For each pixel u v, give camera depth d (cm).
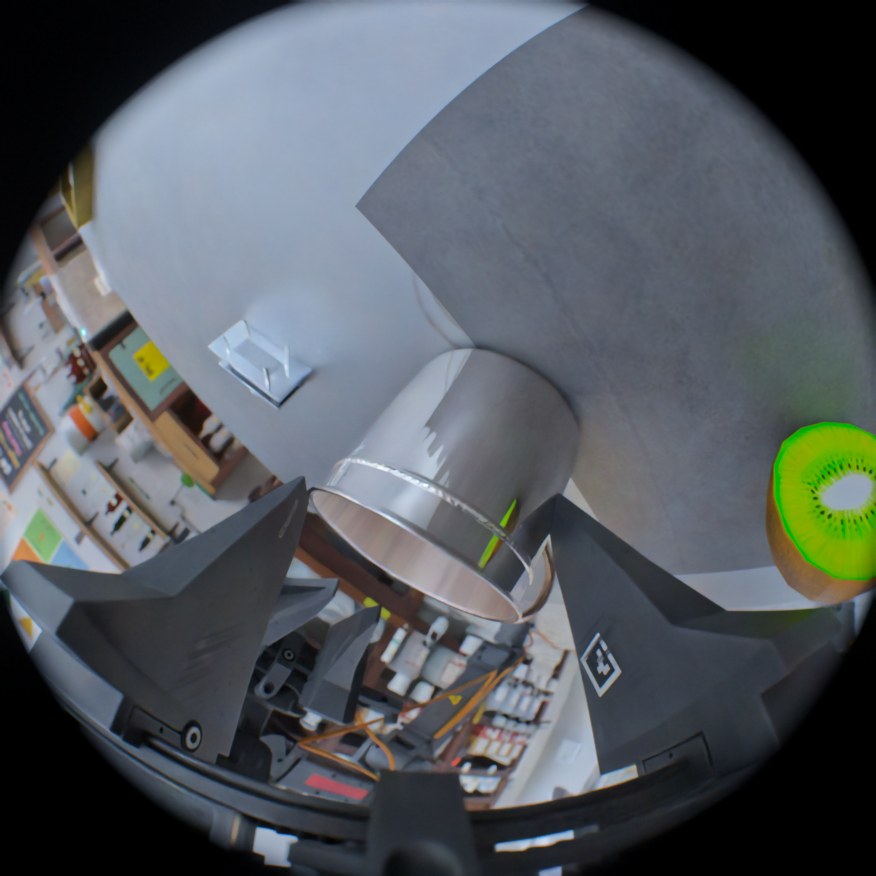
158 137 8.3
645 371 8.8
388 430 9.2
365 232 9.9
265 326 16.5
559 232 7.2
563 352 9.8
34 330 104.4
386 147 7.3
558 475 9.7
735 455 8.7
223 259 13.9
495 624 71.9
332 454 24.2
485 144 6.2
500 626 57.4
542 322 9.4
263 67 5.4
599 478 12.9
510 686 262.4
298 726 164.7
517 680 263.7
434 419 8.9
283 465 32.7
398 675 185.9
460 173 7.0
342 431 20.8
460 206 7.8
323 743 145.6
